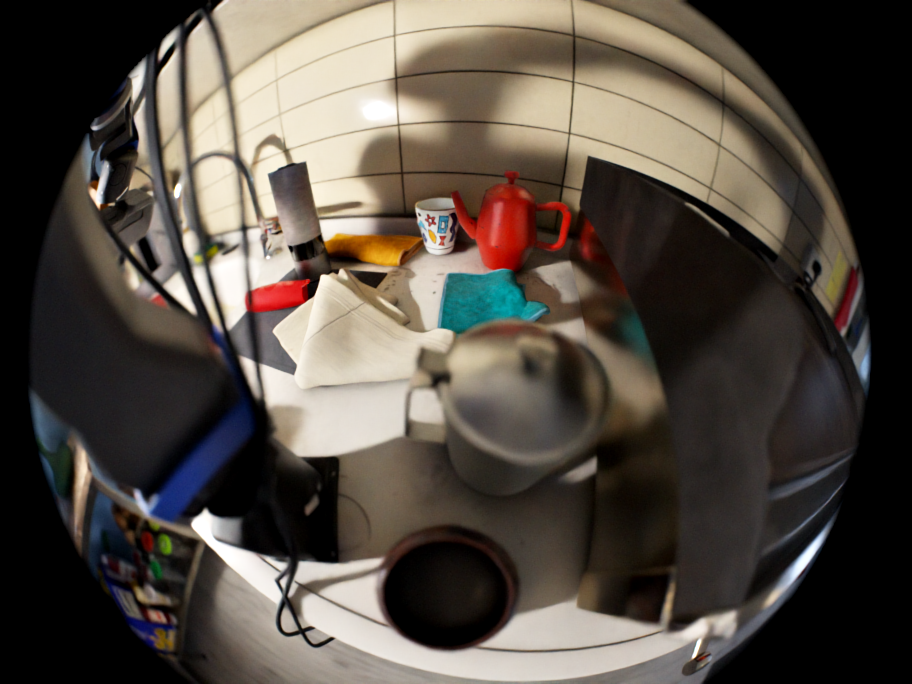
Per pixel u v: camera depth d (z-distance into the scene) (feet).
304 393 0.833
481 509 0.589
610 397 0.413
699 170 0.770
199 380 0.207
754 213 0.682
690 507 0.198
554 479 0.632
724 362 0.208
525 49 0.666
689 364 0.289
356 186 1.531
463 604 0.397
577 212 1.312
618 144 0.921
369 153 1.337
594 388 0.424
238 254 1.840
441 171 1.360
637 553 0.266
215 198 1.734
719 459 0.178
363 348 0.877
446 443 0.662
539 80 0.799
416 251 1.512
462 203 1.175
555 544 0.507
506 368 0.418
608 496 0.448
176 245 0.225
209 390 0.227
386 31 0.655
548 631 0.338
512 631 0.353
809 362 0.166
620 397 0.531
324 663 1.285
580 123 0.919
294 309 1.163
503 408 0.386
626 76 0.583
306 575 0.435
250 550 0.277
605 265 0.747
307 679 0.964
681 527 0.197
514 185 1.066
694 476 0.215
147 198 0.425
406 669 1.418
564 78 0.744
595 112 0.836
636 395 0.457
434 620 0.362
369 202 1.610
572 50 0.585
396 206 1.597
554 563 0.471
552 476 0.638
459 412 0.409
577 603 0.335
